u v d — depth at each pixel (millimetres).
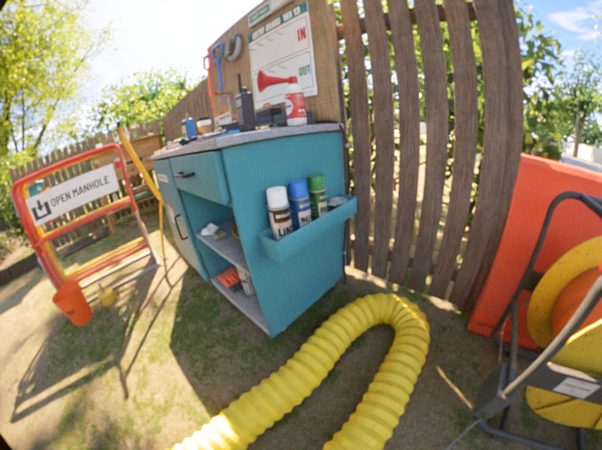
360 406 494
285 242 589
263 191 607
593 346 140
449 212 764
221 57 1048
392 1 523
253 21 804
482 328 692
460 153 651
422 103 1648
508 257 622
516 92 423
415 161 787
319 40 674
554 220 456
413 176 818
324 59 703
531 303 439
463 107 574
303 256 813
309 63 746
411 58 612
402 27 565
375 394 504
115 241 2004
